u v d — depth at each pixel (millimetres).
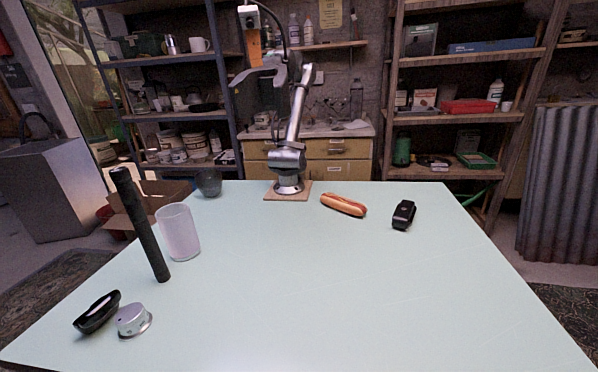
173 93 2076
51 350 380
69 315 436
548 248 1450
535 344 340
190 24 1816
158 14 1785
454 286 435
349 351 348
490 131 1785
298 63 774
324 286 455
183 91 2053
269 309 419
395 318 389
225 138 2178
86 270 1681
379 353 343
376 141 1960
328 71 1794
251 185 888
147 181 1971
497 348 339
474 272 461
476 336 355
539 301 398
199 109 1659
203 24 1801
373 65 1728
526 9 1462
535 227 1447
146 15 1802
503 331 359
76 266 1725
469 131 1699
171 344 375
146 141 2305
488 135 1799
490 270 462
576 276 1370
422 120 1443
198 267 523
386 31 1570
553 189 1404
